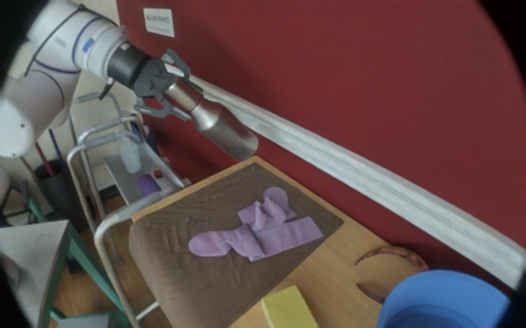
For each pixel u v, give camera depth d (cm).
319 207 62.9
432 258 48.0
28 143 30.6
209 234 54.5
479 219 37.9
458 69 32.2
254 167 75.5
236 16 61.9
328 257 51.5
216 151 104.1
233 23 63.9
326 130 56.0
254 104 71.8
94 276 83.2
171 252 50.5
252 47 62.6
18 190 127.3
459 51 31.1
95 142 93.7
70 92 43.2
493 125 31.4
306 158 63.4
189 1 74.3
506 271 34.5
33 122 30.4
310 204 63.7
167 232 54.7
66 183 137.3
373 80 43.1
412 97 39.2
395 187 46.1
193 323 40.5
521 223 32.2
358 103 47.3
